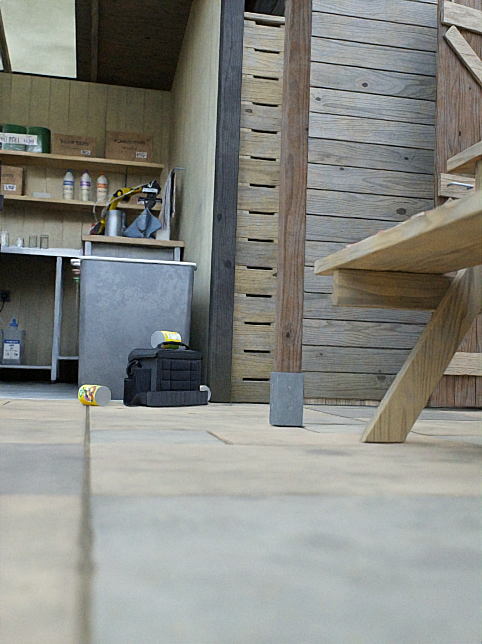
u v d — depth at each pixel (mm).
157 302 3220
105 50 5342
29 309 5450
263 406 3105
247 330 3321
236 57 3337
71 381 5485
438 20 3314
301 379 2093
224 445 1537
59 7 4869
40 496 887
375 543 713
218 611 497
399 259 1572
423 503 939
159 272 3225
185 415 2388
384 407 1698
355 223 3412
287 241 2113
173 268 3238
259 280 3345
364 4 3480
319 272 1841
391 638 458
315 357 3337
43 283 5481
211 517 805
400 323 3451
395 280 1760
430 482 1118
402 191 3468
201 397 2957
